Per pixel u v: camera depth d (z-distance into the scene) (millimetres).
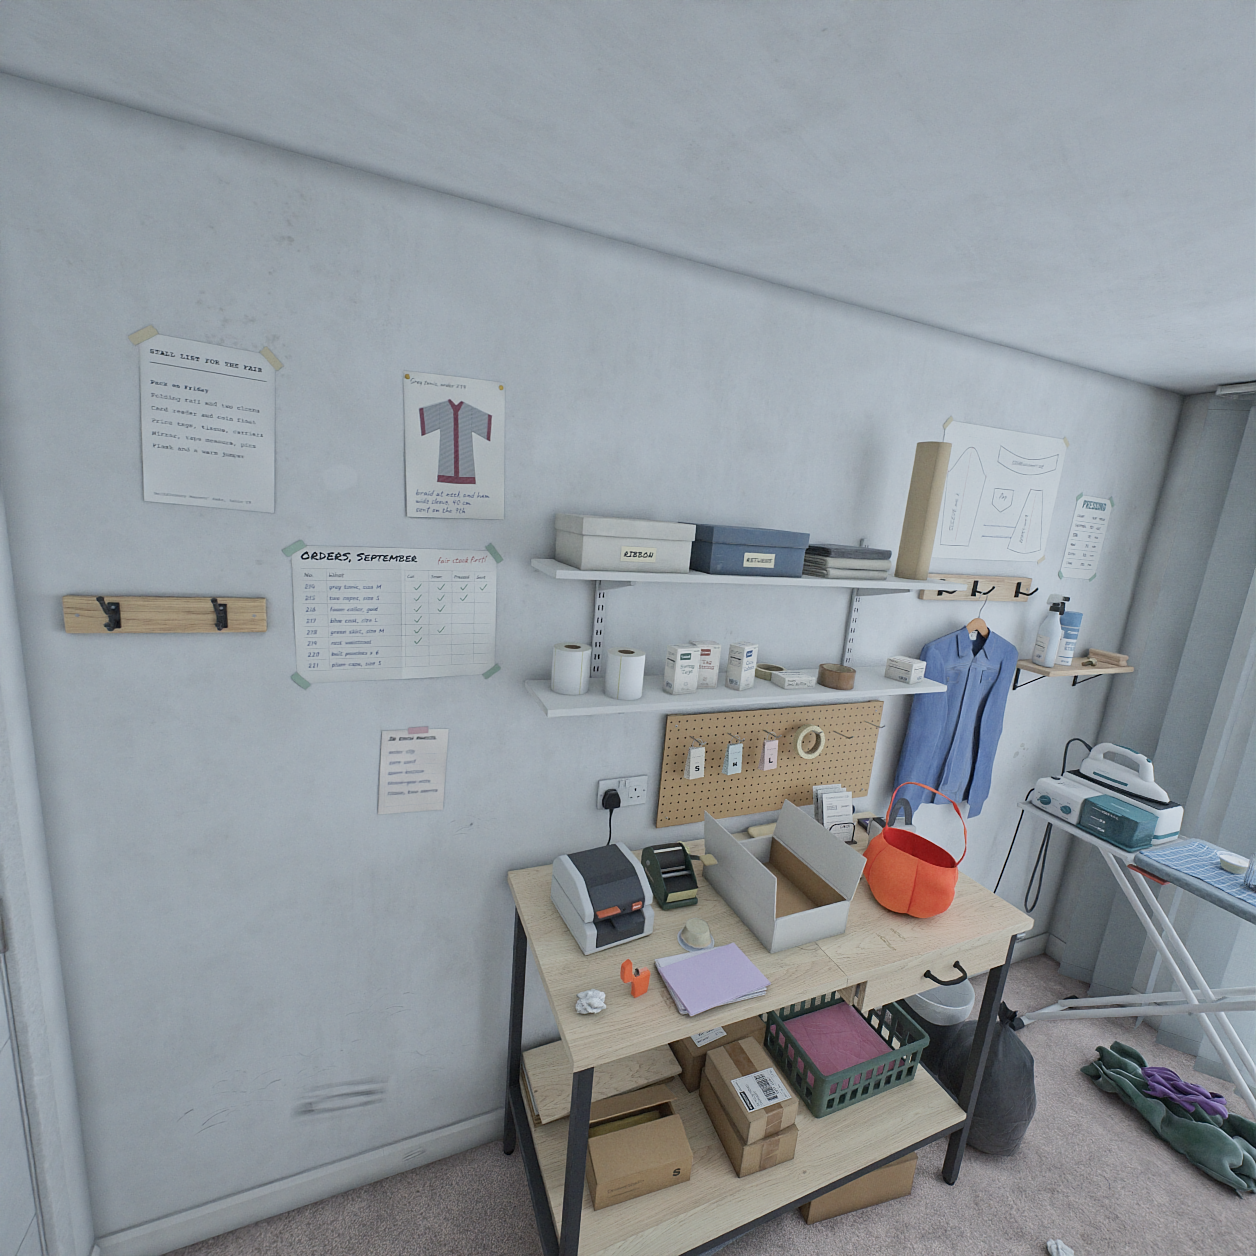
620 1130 1432
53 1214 1148
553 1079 1575
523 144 994
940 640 1915
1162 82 748
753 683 1588
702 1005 1147
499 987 1630
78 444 1049
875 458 1736
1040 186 990
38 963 1132
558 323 1316
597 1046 1068
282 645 1242
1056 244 1179
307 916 1385
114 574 1108
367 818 1389
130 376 1056
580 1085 1081
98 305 1020
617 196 1136
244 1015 1378
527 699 1479
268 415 1145
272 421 1150
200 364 1089
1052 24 677
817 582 1466
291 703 1273
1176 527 2264
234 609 1181
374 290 1170
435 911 1507
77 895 1197
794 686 1566
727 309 1461
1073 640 2127
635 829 1692
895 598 1887
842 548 1503
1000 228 1136
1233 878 1797
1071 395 1998
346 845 1384
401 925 1480
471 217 1207
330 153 1070
